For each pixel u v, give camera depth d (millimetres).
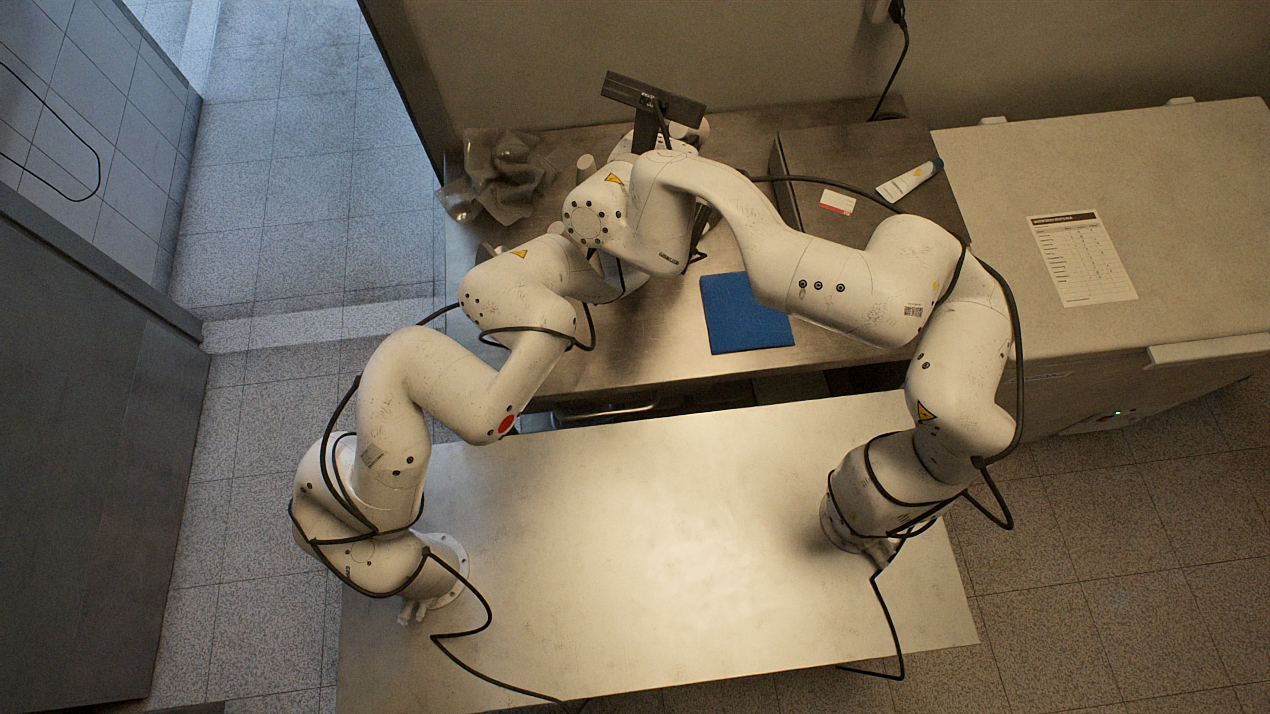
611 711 1742
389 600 1117
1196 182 1380
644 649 1085
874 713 1737
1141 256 1310
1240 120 1446
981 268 668
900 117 1398
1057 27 1330
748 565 1137
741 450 1218
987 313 671
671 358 1194
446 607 1112
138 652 1729
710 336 1203
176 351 1978
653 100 732
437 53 1199
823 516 1169
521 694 1059
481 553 1147
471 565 1139
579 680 1067
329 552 854
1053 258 1308
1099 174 1390
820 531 1159
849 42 1297
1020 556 1893
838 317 638
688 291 1249
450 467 1207
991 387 645
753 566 1136
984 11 1269
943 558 1140
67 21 1942
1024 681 1765
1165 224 1339
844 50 1314
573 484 1194
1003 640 1806
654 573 1132
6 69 1715
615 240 749
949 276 672
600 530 1161
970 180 1385
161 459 1875
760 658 1079
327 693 1762
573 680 1067
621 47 1238
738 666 1074
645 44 1239
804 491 1187
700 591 1120
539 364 742
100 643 1610
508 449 1220
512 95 1311
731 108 1423
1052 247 1318
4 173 1673
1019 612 1834
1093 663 1782
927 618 1102
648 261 737
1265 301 1268
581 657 1081
